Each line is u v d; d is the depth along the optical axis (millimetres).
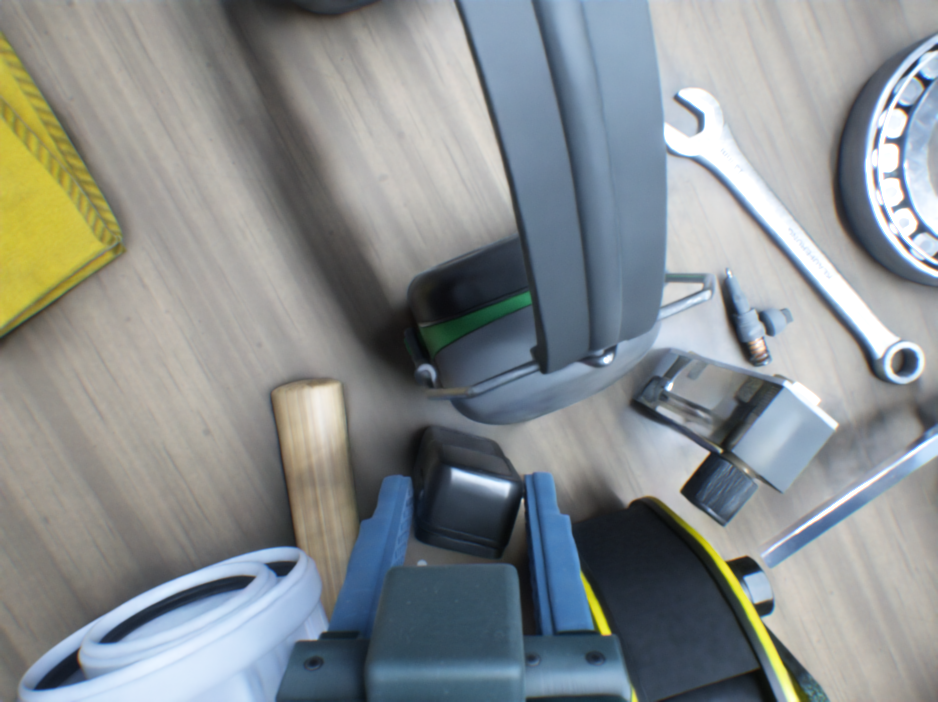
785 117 327
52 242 288
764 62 323
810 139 330
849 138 324
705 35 319
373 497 330
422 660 137
